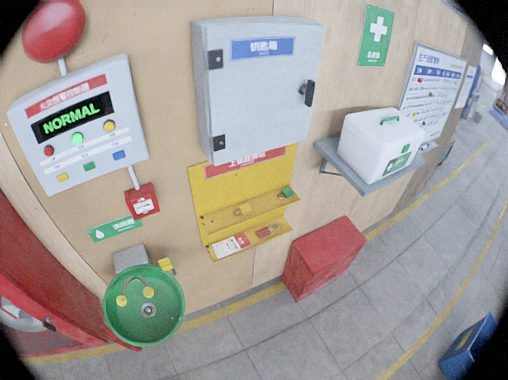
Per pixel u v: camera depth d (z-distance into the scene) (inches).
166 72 20.92
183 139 27.05
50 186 19.07
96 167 20.84
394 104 40.68
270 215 45.23
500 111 226.57
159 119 23.99
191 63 21.44
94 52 16.04
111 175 25.36
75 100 15.76
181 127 25.90
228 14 19.29
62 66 14.65
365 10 23.91
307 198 47.86
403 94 38.67
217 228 35.28
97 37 15.25
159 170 28.27
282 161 36.78
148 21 16.61
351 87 32.89
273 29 18.23
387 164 29.89
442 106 50.77
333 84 31.08
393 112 32.79
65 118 16.14
